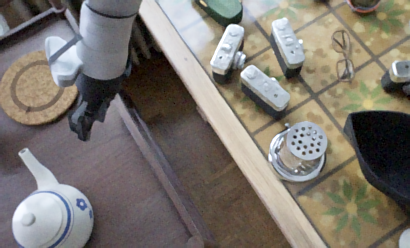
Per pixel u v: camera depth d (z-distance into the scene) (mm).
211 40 870
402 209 719
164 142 1487
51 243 587
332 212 726
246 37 867
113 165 734
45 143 758
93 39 492
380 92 801
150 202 705
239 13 842
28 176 738
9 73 804
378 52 832
